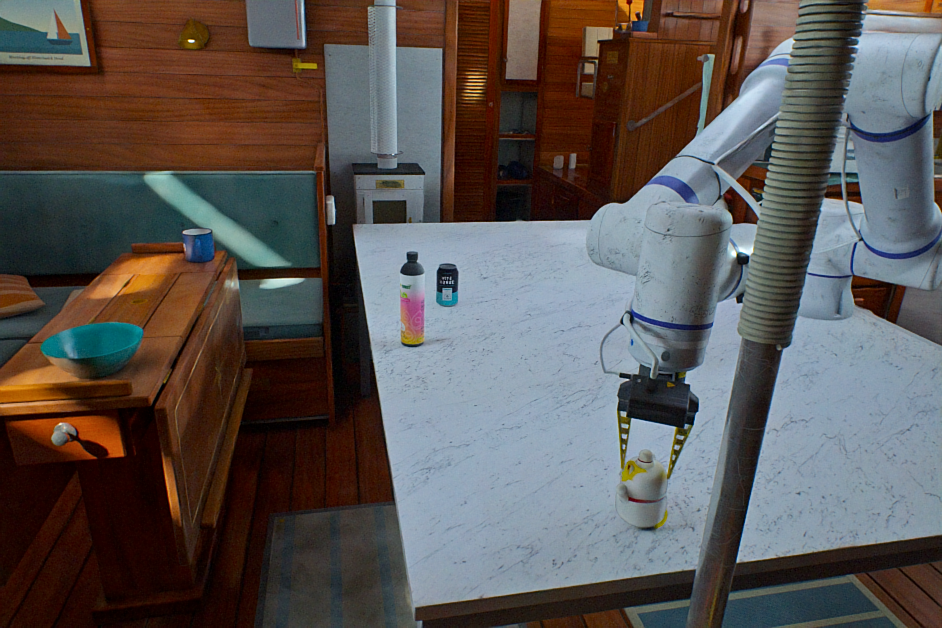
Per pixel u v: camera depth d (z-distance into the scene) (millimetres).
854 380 1344
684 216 736
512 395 1236
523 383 1284
